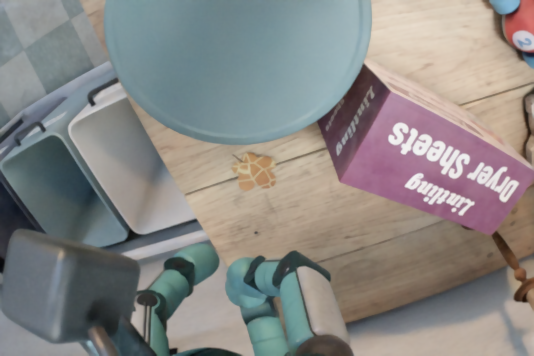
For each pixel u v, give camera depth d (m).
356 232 0.433
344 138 0.278
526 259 0.503
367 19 0.197
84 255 0.058
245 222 0.418
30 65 1.147
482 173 0.265
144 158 1.015
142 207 0.922
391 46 0.313
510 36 0.281
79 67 1.173
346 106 0.291
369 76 0.265
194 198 0.397
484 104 0.345
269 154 0.371
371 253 0.453
